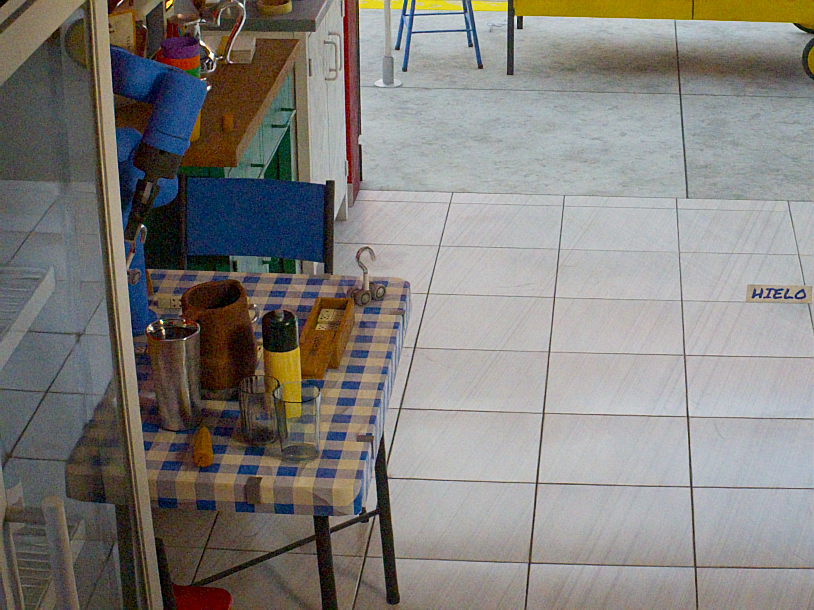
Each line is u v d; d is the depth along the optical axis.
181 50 3.798
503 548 3.983
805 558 3.969
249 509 2.823
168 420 2.947
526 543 4.005
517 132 6.482
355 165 5.836
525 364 4.820
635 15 6.993
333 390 3.112
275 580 3.826
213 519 4.043
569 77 7.072
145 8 4.309
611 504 4.171
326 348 3.160
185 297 3.040
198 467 2.849
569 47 7.433
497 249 5.520
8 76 1.803
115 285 2.245
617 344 4.946
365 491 2.868
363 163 6.163
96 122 2.162
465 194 5.926
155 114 3.075
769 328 5.057
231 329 3.022
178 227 3.829
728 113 6.725
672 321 5.086
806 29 7.685
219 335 3.015
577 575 3.890
